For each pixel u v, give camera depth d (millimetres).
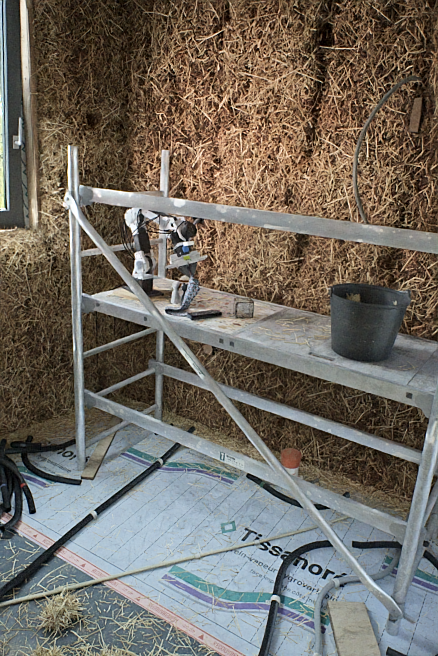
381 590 1950
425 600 2172
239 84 2621
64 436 3178
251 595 2141
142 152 3069
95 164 3025
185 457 3054
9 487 2651
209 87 2741
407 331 2523
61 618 1941
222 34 2664
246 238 2805
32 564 2186
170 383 3343
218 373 3131
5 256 2748
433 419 1718
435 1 2161
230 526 2518
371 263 2497
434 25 2170
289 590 2178
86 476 2792
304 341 2181
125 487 2708
